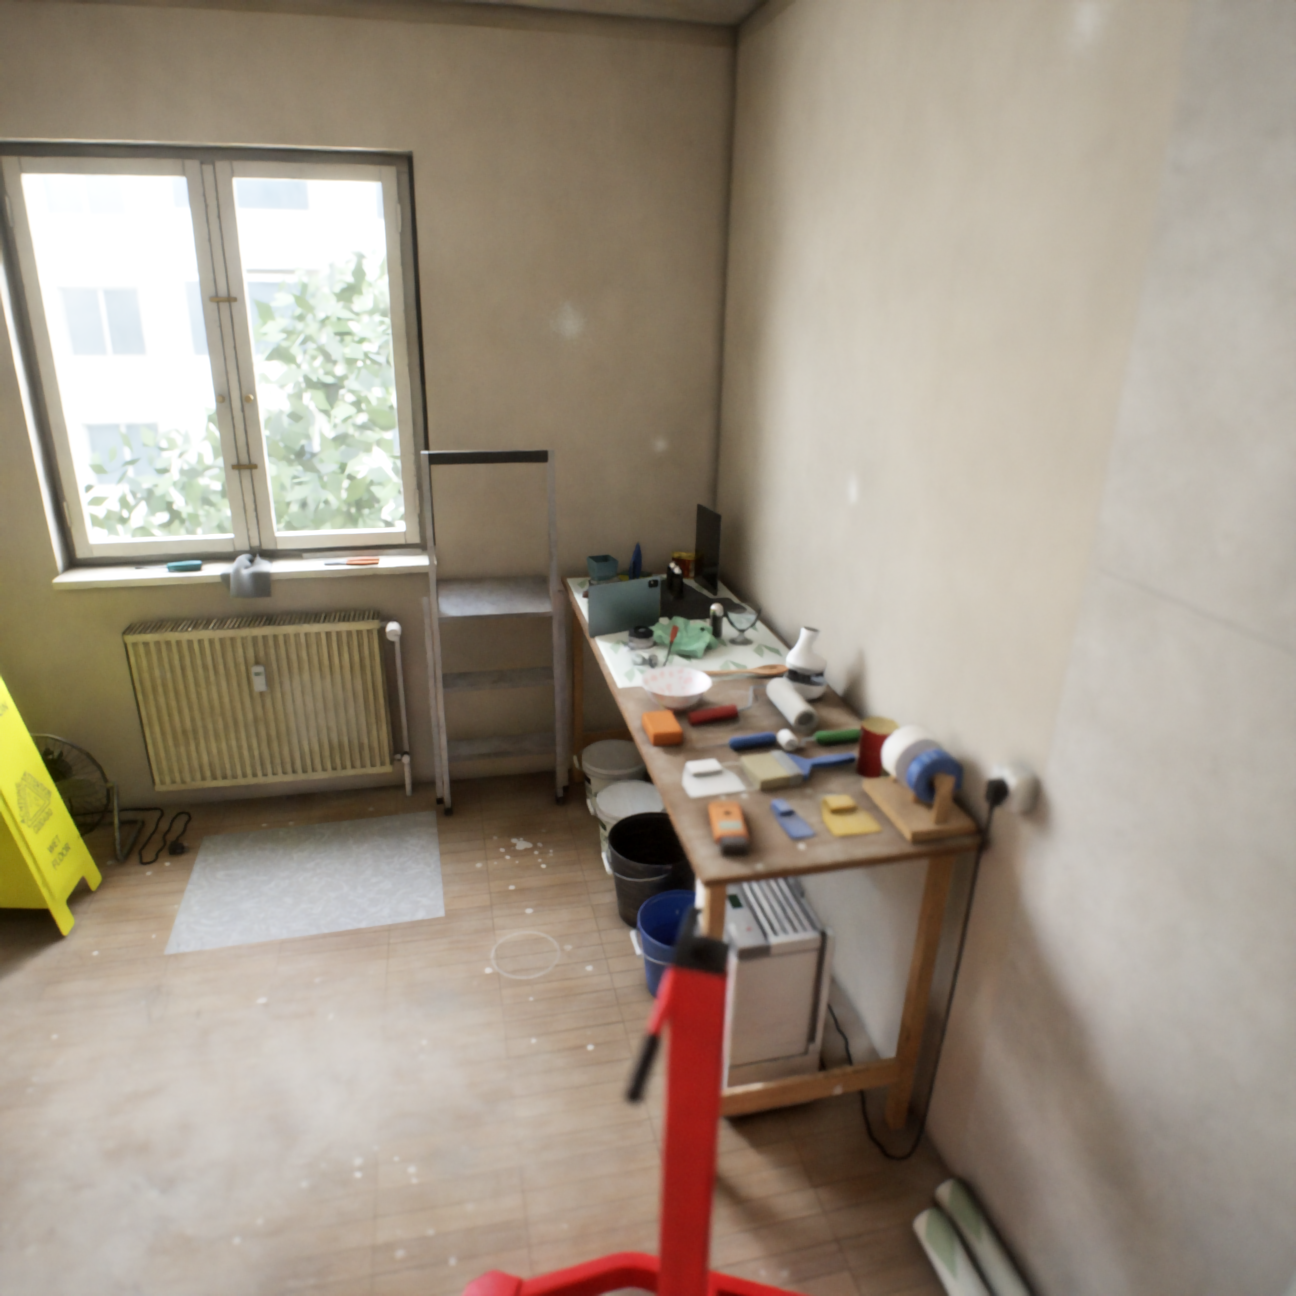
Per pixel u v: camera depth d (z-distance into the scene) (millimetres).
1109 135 1240
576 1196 1794
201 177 2548
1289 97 962
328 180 2629
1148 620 1233
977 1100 1729
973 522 1644
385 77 2508
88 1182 1775
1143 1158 1288
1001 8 1449
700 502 3192
